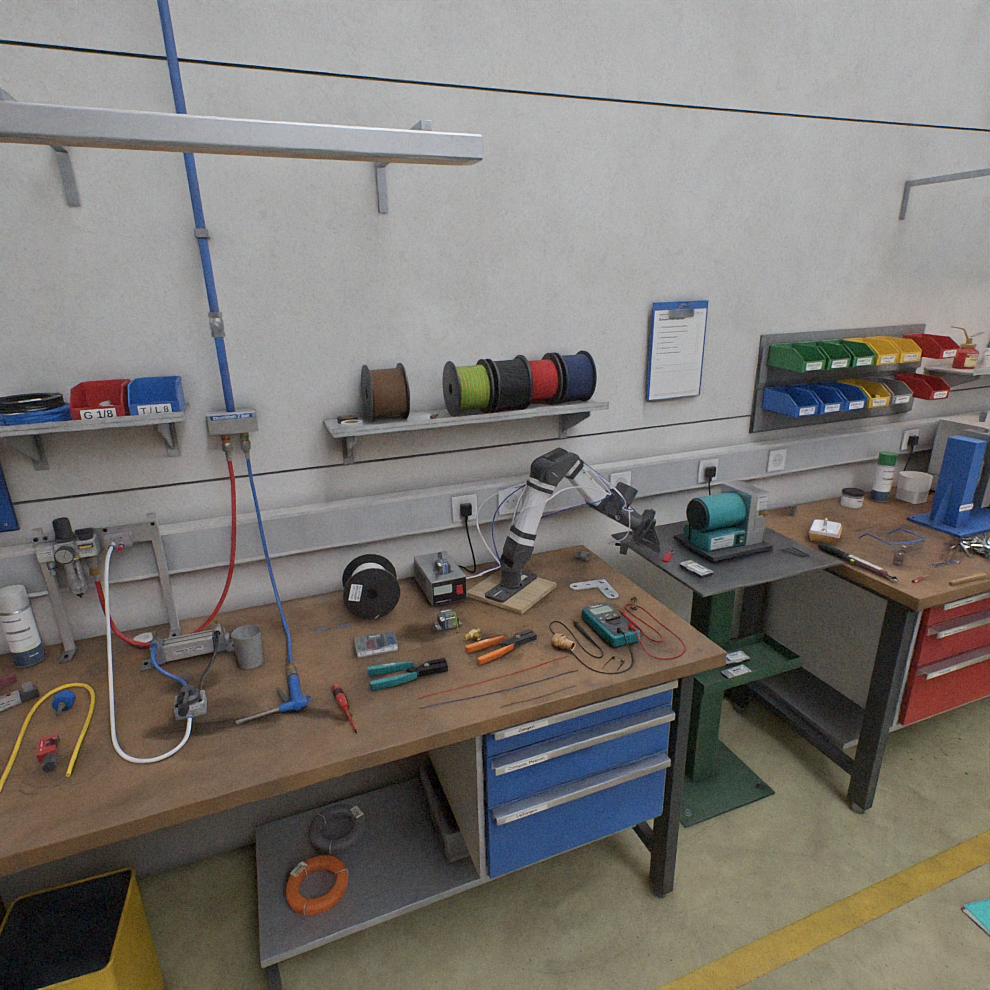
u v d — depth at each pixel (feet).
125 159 4.794
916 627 6.513
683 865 6.684
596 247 6.418
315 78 5.086
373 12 5.098
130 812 3.792
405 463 6.360
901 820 7.189
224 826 6.858
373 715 4.577
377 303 5.787
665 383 7.147
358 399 5.989
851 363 7.436
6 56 4.389
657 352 6.982
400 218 5.640
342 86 5.171
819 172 7.141
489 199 5.878
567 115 5.911
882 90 7.119
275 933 5.464
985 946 5.864
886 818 7.217
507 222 6.005
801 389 7.667
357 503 6.122
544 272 6.292
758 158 6.798
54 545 5.011
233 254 5.244
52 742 4.353
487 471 6.732
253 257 5.304
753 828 7.111
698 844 6.924
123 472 5.435
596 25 5.765
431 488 6.508
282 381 5.687
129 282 5.037
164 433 5.072
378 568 5.732
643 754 5.448
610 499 6.413
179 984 5.672
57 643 5.660
